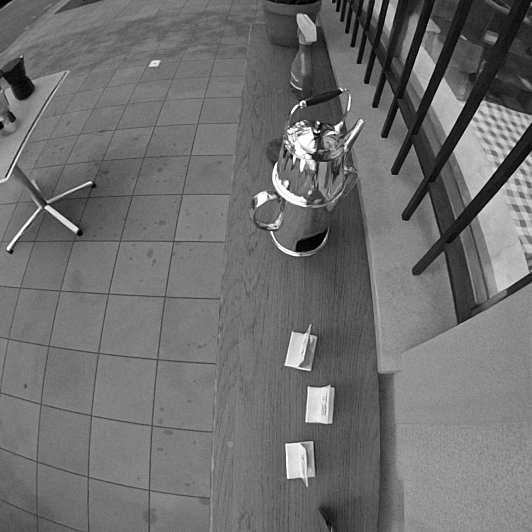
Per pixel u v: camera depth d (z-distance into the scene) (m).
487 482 0.231
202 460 1.188
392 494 0.453
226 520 0.405
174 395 1.306
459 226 0.405
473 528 0.224
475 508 0.234
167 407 1.282
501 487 0.208
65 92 2.291
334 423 0.474
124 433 1.224
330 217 0.514
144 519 1.056
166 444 1.213
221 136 1.947
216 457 0.451
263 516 0.408
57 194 1.779
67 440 1.189
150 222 1.675
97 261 1.578
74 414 1.245
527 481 0.177
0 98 0.884
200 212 1.699
